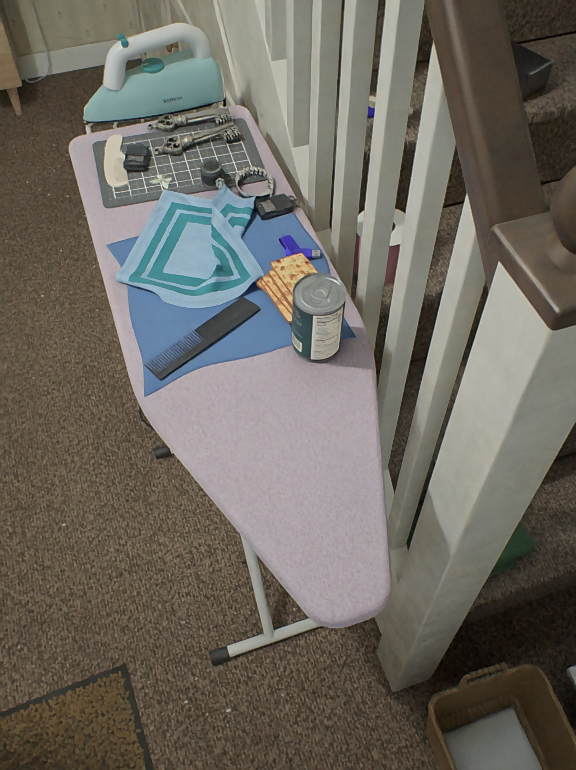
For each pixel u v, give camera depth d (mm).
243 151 1235
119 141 1246
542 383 667
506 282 647
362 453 880
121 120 1316
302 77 1176
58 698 1524
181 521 1770
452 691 1387
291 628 1587
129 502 1801
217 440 893
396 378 1115
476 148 668
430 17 680
